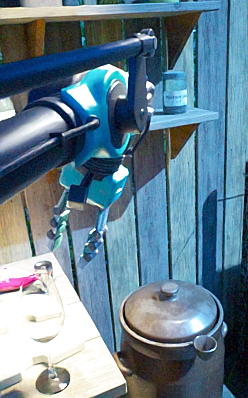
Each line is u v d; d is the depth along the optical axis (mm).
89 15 945
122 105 391
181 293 1152
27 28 1043
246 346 1693
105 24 1168
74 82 387
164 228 1482
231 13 1330
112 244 1407
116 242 1412
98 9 947
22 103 1136
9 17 873
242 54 1396
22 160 266
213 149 1466
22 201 1226
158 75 1287
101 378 780
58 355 819
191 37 1295
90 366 811
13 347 843
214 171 1498
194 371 1053
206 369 1069
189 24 1124
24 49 1096
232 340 1836
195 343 1011
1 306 981
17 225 1239
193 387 1064
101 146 387
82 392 752
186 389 1061
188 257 1575
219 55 1357
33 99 396
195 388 1068
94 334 899
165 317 1065
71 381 778
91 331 910
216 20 1313
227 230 1619
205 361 1063
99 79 380
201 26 1297
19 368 786
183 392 1063
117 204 1367
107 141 388
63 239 1320
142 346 1049
